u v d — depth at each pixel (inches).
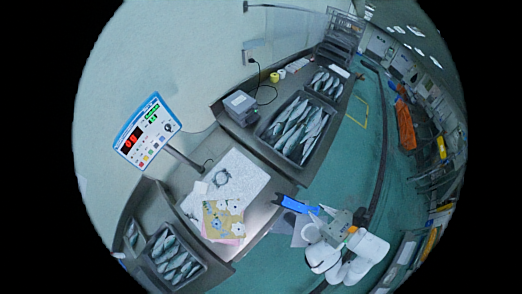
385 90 117.02
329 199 51.03
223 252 15.40
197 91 23.01
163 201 18.81
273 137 28.82
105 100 4.74
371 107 89.66
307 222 23.09
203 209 19.66
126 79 7.52
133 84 9.28
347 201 49.87
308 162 23.99
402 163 60.05
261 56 32.95
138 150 9.09
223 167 24.89
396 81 162.12
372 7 37.80
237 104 26.83
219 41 19.06
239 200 21.57
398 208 41.70
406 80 149.77
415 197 41.65
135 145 8.58
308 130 26.84
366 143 68.58
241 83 32.77
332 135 30.64
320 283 24.46
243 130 30.13
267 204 21.67
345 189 53.35
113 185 8.27
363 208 8.25
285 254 36.96
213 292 17.76
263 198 22.27
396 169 57.73
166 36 9.65
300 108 29.37
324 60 56.69
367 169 58.90
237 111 25.77
